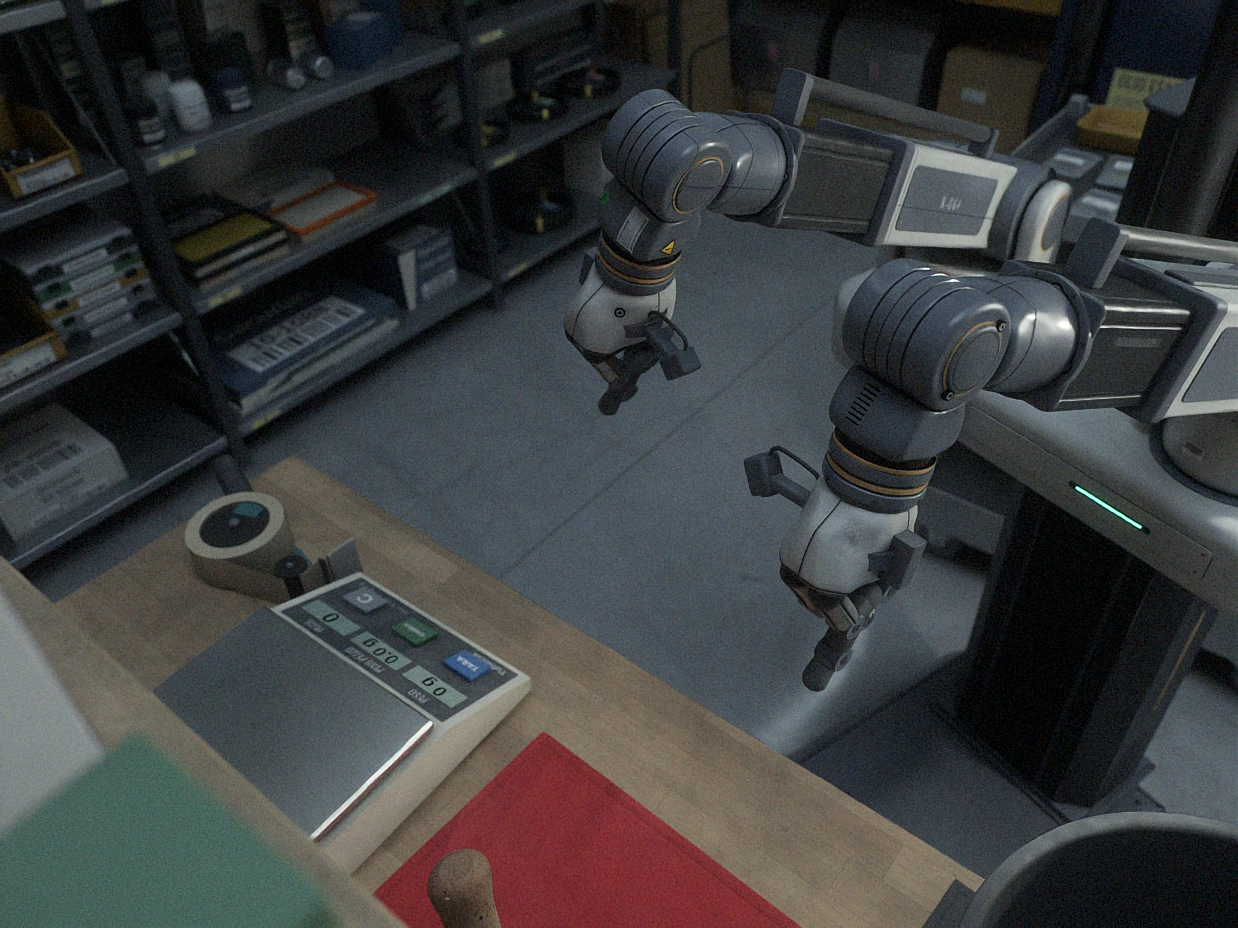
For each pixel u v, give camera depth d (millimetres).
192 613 1098
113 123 2091
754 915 817
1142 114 1963
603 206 679
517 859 862
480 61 3294
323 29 2720
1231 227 998
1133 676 1345
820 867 847
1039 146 1961
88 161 2185
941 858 850
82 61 2014
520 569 2376
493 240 3136
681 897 831
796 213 735
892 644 2161
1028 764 1570
